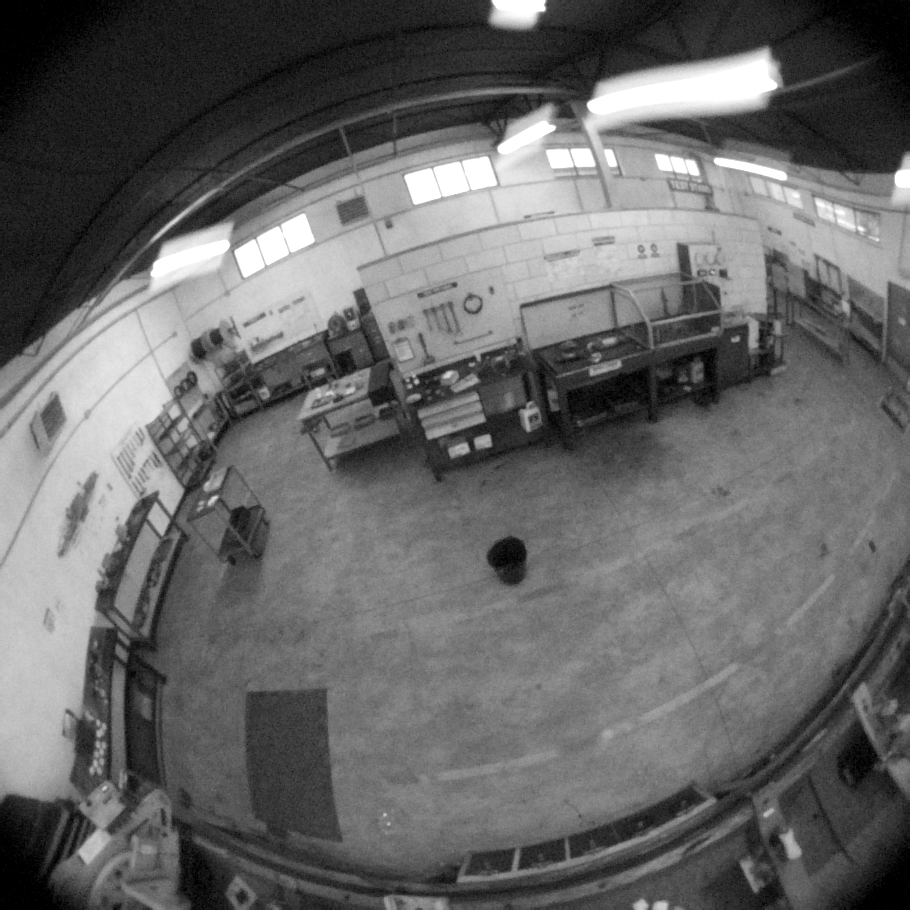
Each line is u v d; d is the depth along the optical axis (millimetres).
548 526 3225
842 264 3006
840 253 2842
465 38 1166
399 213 6280
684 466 3239
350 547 3679
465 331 3838
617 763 1547
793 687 1238
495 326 3850
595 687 2040
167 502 5141
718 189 5954
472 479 3977
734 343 3509
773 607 1861
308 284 6793
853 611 1216
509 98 3460
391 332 3673
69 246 926
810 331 4074
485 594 2877
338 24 531
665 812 822
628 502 3149
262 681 2604
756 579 2112
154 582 3680
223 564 3978
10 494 1076
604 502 3237
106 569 3014
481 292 3641
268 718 2280
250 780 1718
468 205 6366
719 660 1805
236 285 6406
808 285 4810
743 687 1541
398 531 3681
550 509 3367
